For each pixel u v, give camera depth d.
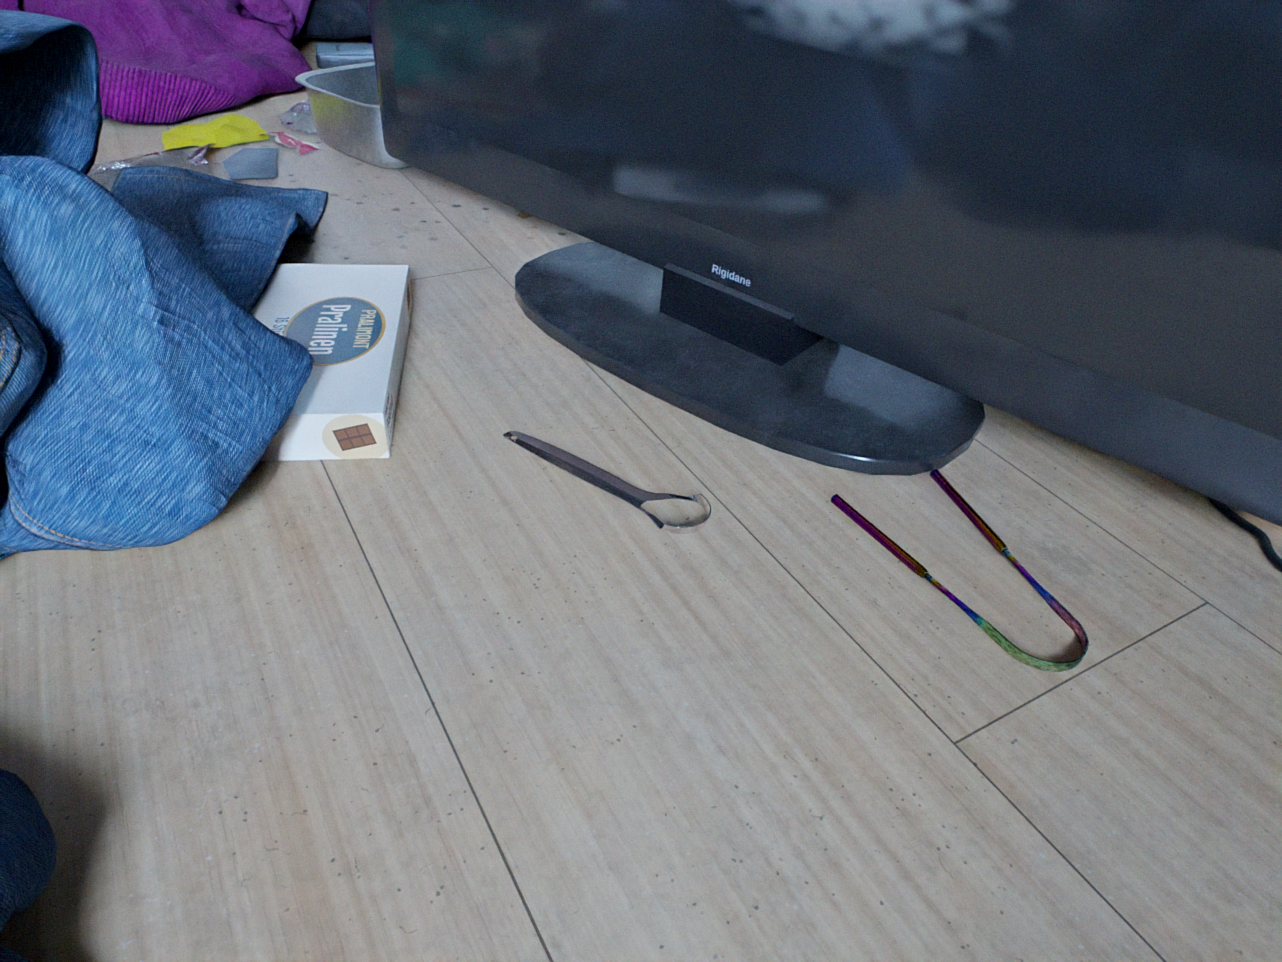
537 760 0.350
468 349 0.606
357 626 0.399
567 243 0.766
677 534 0.467
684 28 0.531
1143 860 0.335
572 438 0.530
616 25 0.562
